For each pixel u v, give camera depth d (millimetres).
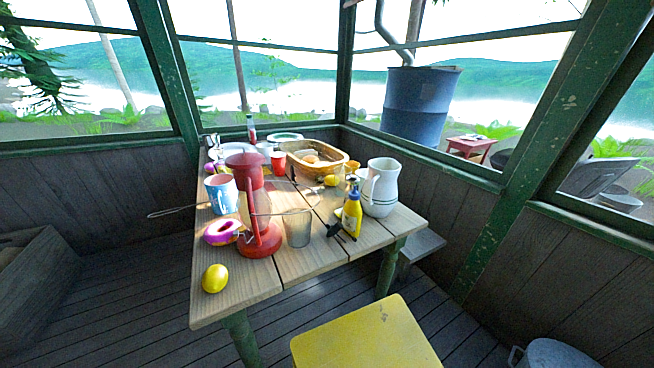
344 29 1586
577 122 659
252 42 1352
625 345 670
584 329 749
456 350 1000
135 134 1281
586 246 700
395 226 685
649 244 590
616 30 563
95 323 1051
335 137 1974
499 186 887
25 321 942
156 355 942
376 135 1571
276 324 1076
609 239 634
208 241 562
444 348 1006
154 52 1136
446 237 1179
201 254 552
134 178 1355
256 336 1024
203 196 808
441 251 1231
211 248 572
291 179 965
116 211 1391
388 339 642
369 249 599
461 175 997
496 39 825
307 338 637
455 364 950
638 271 616
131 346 969
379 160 719
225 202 685
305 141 1286
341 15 1536
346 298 1215
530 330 904
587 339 747
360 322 683
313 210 756
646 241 601
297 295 1221
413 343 634
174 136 1384
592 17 611
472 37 888
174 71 1210
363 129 1696
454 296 1218
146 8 1051
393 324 681
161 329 1037
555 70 699
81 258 1404
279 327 1064
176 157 1415
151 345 975
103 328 1032
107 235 1430
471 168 1008
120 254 1445
